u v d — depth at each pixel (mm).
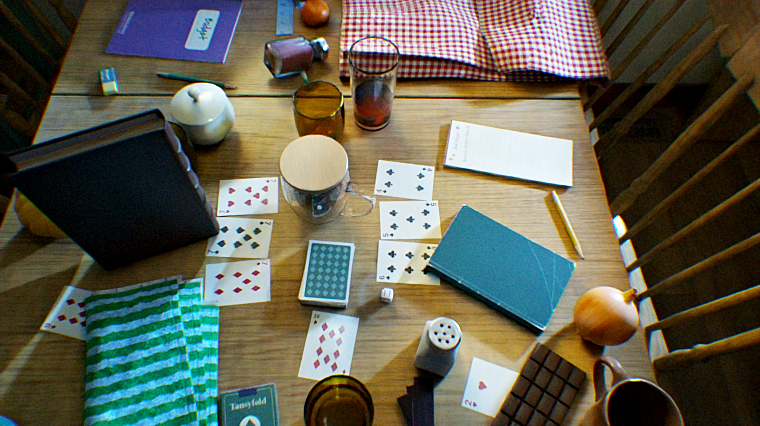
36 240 752
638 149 1802
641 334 706
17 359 670
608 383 673
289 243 760
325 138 700
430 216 787
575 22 959
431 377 667
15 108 1514
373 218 784
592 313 654
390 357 683
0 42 1132
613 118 1863
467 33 942
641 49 1102
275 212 784
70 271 730
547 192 814
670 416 576
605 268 753
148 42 945
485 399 659
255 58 938
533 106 899
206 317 687
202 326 678
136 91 894
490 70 921
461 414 650
